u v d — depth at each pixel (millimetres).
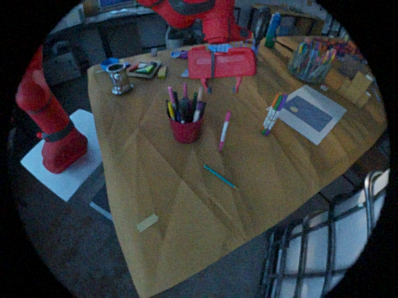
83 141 698
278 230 1185
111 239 1196
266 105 798
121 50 2816
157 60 1049
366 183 486
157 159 583
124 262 1107
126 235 436
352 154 641
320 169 583
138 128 670
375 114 838
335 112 801
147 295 364
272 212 488
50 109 509
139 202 487
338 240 556
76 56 2575
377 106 903
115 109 738
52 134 573
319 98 870
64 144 616
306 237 786
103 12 2288
